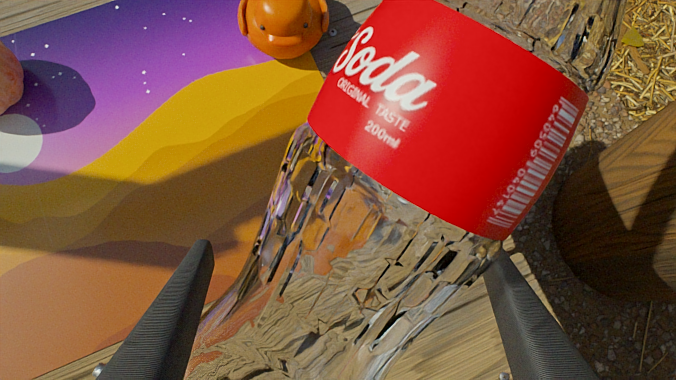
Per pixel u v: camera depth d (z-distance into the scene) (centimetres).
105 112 41.5
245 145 41.2
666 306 101.1
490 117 8.5
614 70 115.3
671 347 99.0
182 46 43.3
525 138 8.8
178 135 41.2
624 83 114.5
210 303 37.8
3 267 37.9
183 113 41.7
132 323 37.2
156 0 44.4
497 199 9.1
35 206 39.2
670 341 99.3
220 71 42.9
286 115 42.0
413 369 37.2
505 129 8.6
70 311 37.2
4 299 37.3
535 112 8.7
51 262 38.1
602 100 112.7
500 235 9.9
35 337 36.7
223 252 38.8
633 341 99.0
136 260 38.4
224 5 44.6
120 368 9.2
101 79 42.2
